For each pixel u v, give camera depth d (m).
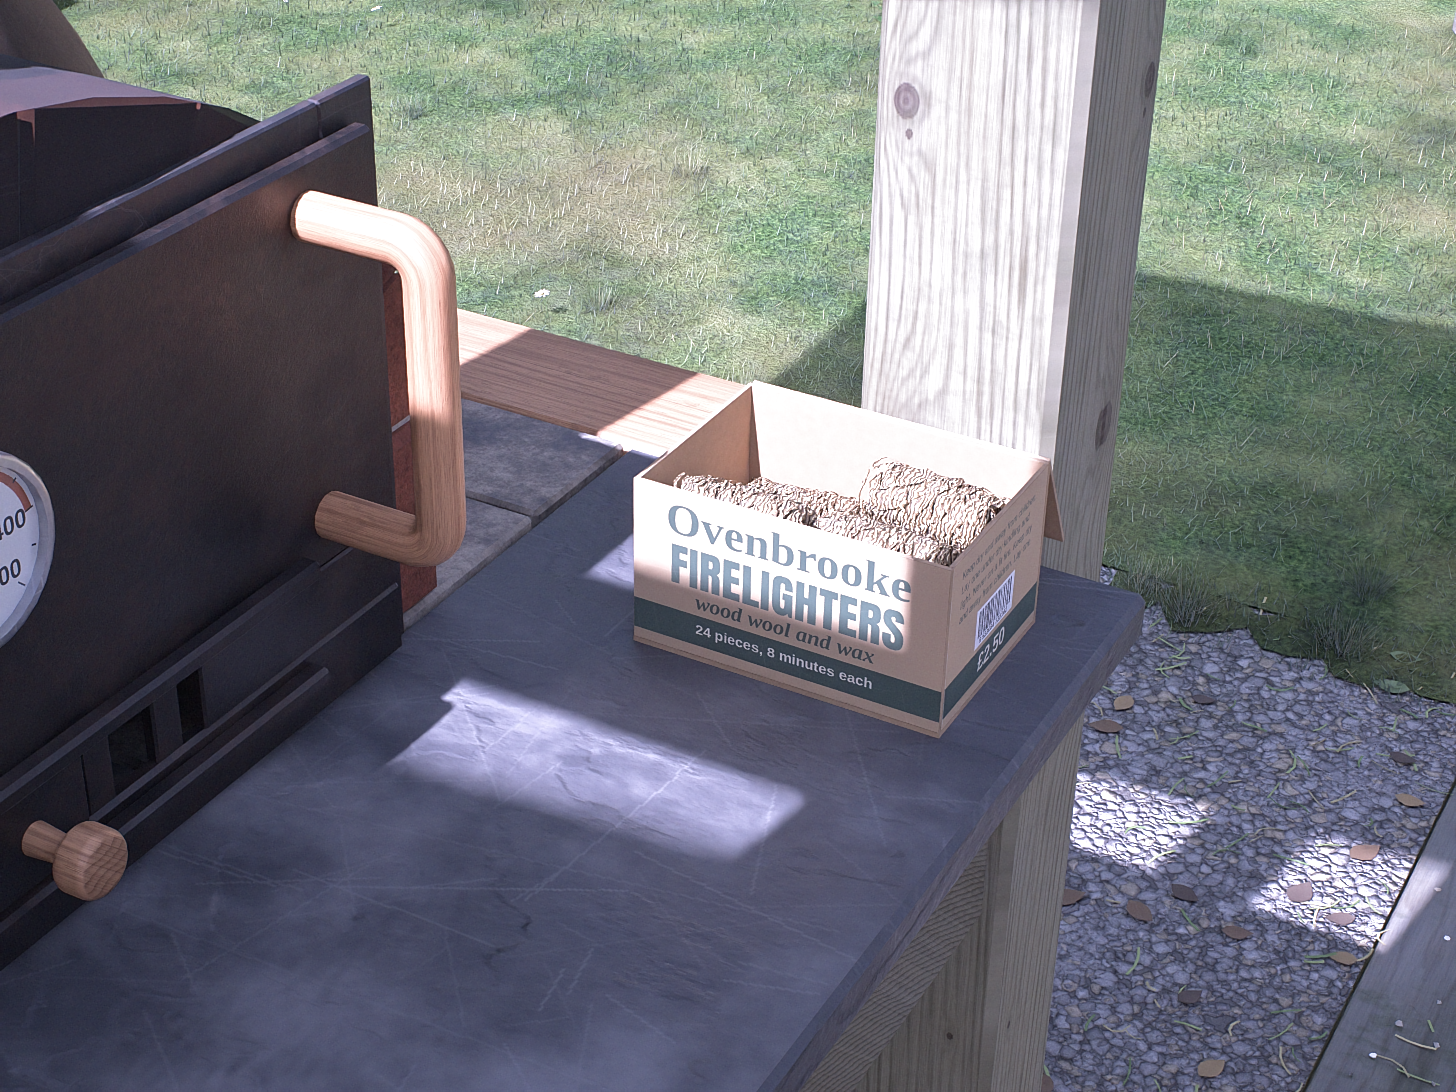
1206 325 3.308
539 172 3.735
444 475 0.837
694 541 0.930
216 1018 0.775
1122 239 1.013
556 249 3.486
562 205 3.625
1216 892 2.260
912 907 0.834
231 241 0.789
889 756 0.904
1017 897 1.143
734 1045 0.768
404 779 0.886
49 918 0.799
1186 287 3.414
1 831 0.757
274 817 0.866
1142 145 1.003
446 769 0.892
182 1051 0.761
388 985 0.790
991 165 0.956
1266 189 3.730
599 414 1.144
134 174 0.760
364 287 0.864
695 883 0.838
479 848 0.852
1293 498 2.900
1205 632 2.646
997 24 0.927
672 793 0.882
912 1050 1.201
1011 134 0.945
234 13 4.351
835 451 0.994
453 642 0.966
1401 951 2.192
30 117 0.713
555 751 0.903
